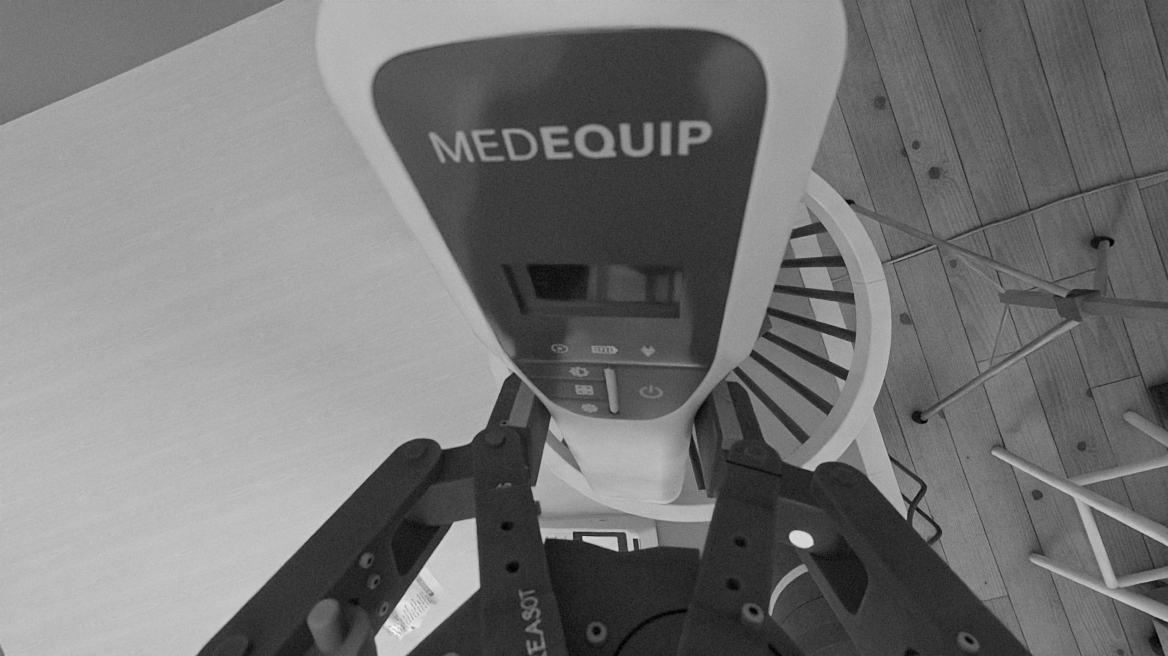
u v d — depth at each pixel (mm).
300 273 649
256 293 659
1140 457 1343
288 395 668
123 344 686
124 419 697
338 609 86
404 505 107
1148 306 832
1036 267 1321
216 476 692
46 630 744
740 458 117
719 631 74
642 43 50
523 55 53
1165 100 1257
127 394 693
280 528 689
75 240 678
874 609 95
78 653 742
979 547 1408
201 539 704
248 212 649
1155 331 1309
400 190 74
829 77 54
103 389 696
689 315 91
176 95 643
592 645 80
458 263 86
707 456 137
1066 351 1334
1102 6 1250
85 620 736
